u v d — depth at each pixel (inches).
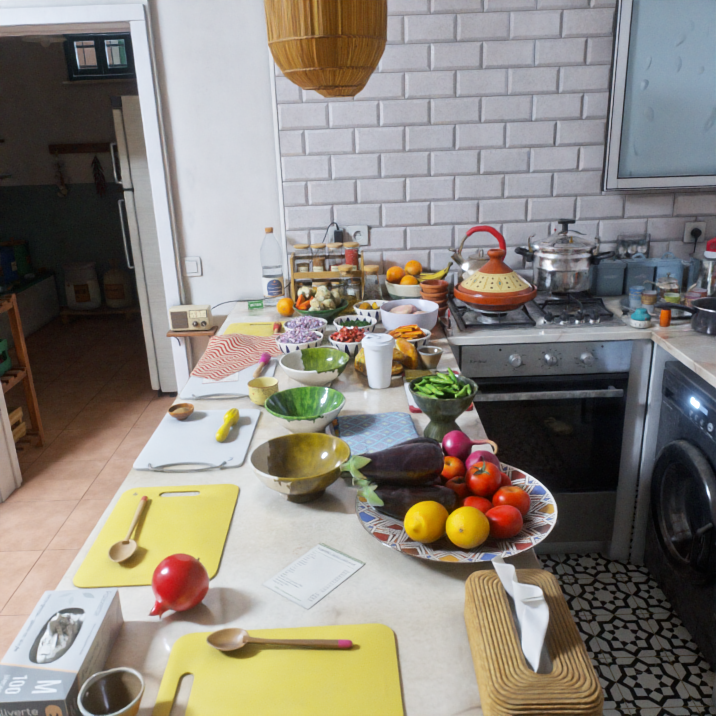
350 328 87.19
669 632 91.87
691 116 104.92
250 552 49.00
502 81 106.09
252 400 73.43
